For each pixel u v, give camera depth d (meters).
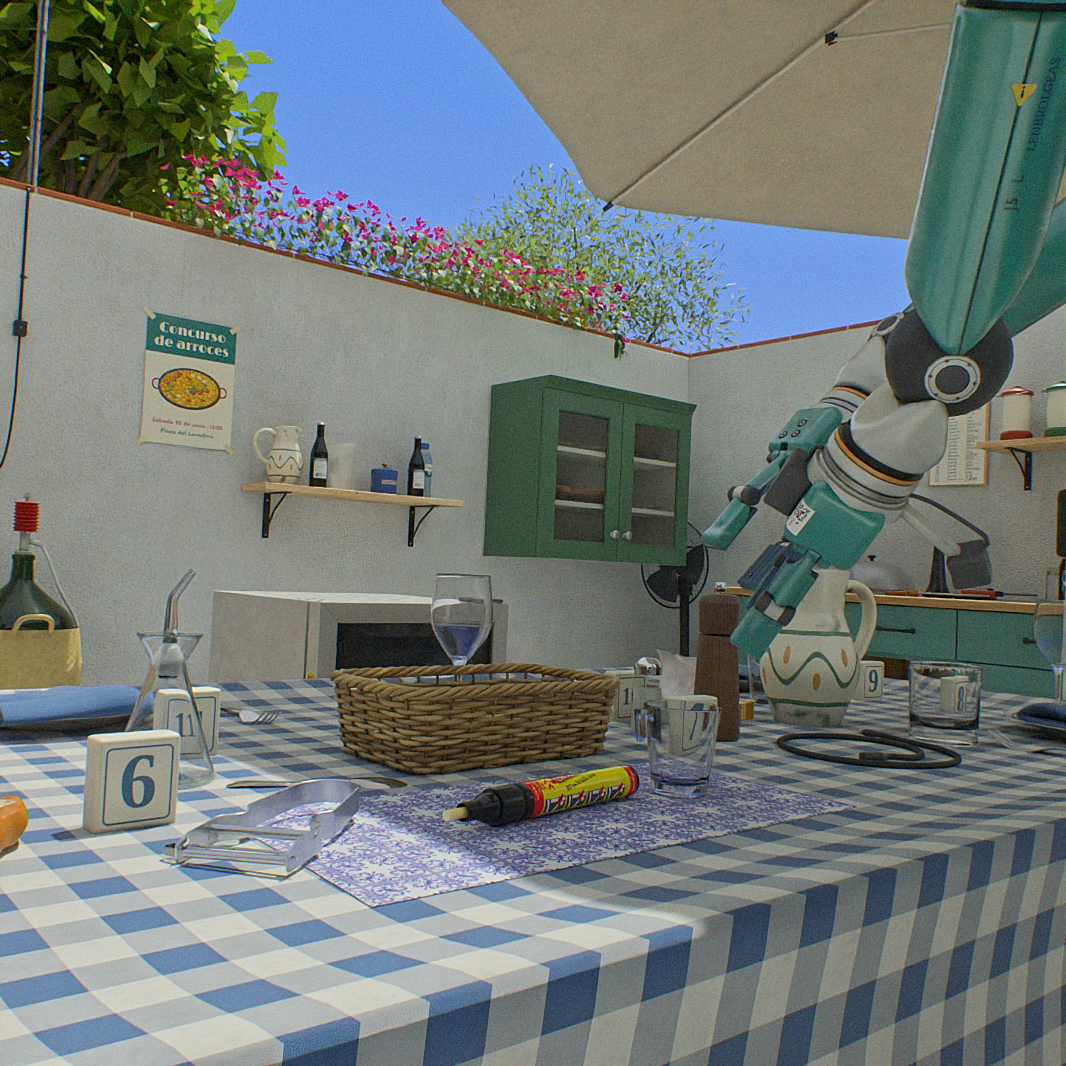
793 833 0.727
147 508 3.251
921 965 0.630
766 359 4.545
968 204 0.535
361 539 3.751
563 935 0.469
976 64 0.505
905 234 3.031
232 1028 0.358
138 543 3.233
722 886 0.564
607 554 4.055
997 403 3.715
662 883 0.582
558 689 0.942
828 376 4.287
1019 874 0.697
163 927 0.491
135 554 3.227
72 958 0.449
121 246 3.199
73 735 0.981
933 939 0.634
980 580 0.659
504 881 0.587
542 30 2.041
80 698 0.970
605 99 2.346
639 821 0.741
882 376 0.807
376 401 3.791
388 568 3.825
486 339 4.120
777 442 0.817
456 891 0.565
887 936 0.595
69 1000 0.403
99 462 3.156
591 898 0.551
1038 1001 0.746
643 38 2.164
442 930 0.494
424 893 0.557
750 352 4.618
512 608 4.207
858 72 2.471
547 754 0.952
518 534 3.924
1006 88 0.501
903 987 0.620
